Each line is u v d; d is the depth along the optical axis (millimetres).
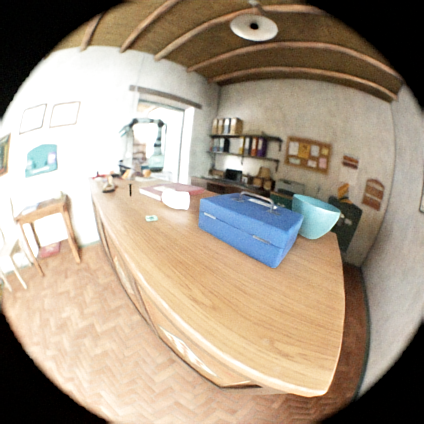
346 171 1454
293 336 134
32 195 685
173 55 1185
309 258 318
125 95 1210
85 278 991
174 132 2559
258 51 990
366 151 1134
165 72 1406
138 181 1024
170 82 1569
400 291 336
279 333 143
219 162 2885
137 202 574
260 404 258
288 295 211
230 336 143
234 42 874
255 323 163
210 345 131
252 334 146
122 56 778
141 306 479
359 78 507
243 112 2242
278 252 263
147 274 230
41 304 418
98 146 1272
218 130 2407
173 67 1435
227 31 656
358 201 1418
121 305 888
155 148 1710
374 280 919
